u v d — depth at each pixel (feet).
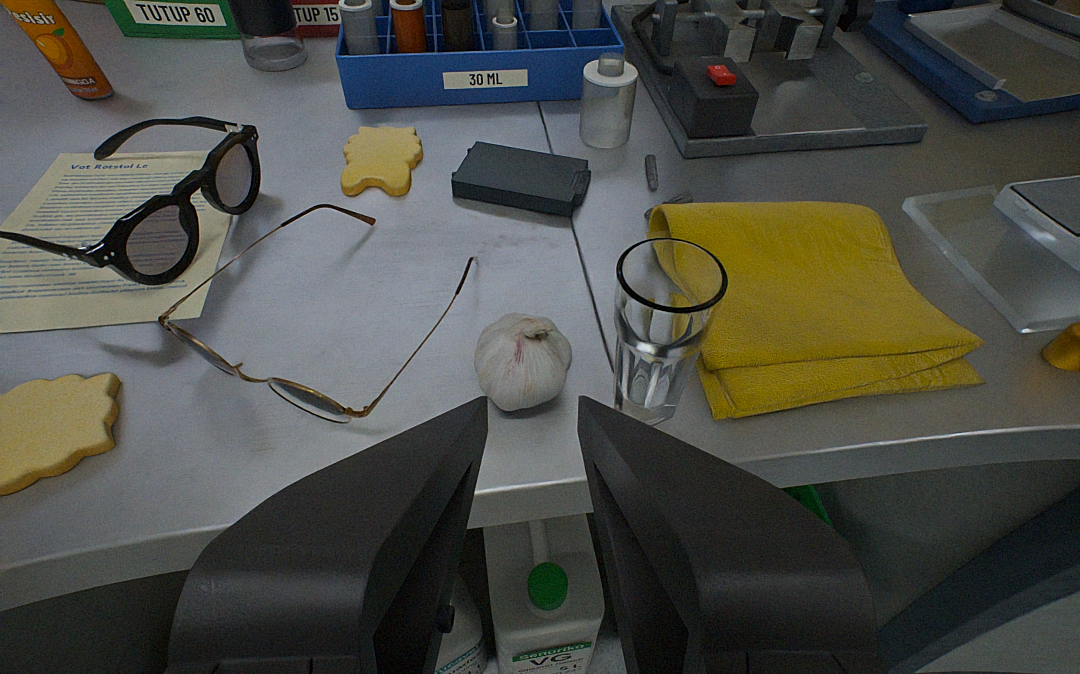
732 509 0.265
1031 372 1.121
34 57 1.813
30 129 1.573
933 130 1.701
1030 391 1.092
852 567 0.228
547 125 1.683
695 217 1.232
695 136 1.542
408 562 0.274
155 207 1.141
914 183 1.526
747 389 1.037
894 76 1.922
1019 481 2.098
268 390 1.053
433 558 0.362
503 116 1.709
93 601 2.161
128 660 2.340
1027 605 2.175
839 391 1.051
